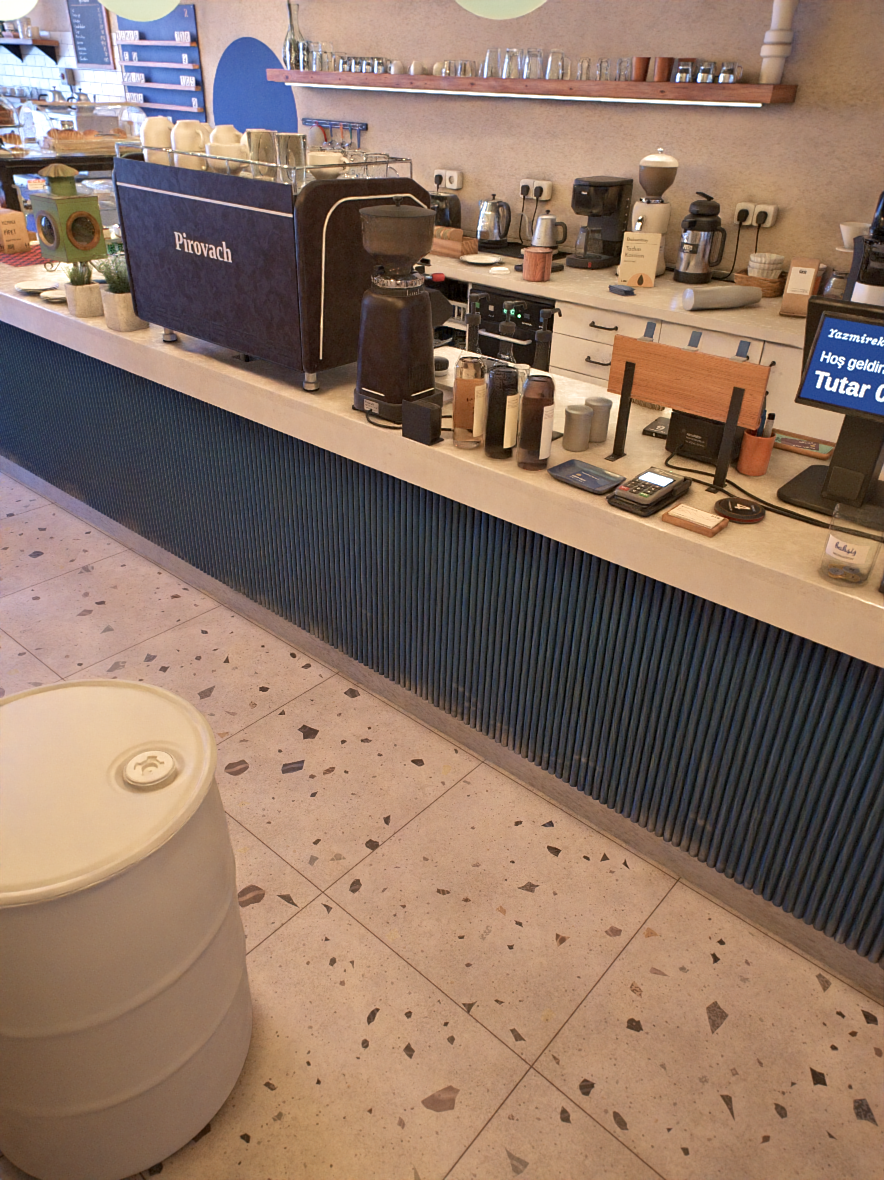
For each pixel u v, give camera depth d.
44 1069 1.270
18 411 3.594
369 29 4.559
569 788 2.213
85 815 1.217
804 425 3.105
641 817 2.051
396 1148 1.534
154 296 2.558
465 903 1.981
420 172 4.677
